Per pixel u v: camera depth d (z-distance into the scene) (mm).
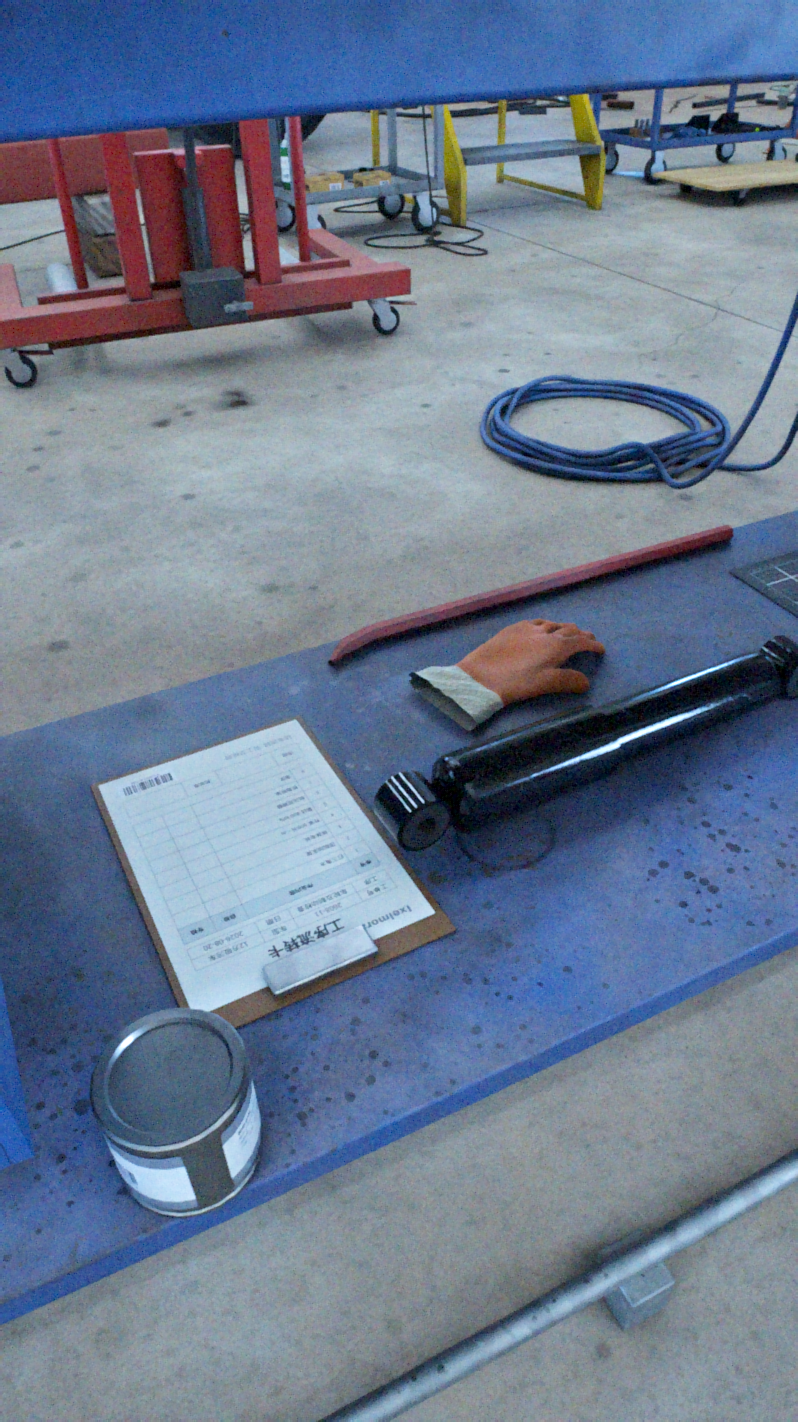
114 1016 723
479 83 251
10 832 882
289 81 231
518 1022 710
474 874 828
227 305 2290
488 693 999
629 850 846
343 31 230
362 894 809
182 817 888
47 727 1006
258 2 219
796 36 283
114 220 2271
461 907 799
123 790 919
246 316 2371
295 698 1035
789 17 279
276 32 224
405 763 946
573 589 1201
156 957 766
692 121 4688
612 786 912
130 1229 597
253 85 228
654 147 4354
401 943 768
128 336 2505
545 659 1022
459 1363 637
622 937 770
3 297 2549
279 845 856
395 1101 663
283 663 1088
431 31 239
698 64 275
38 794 923
